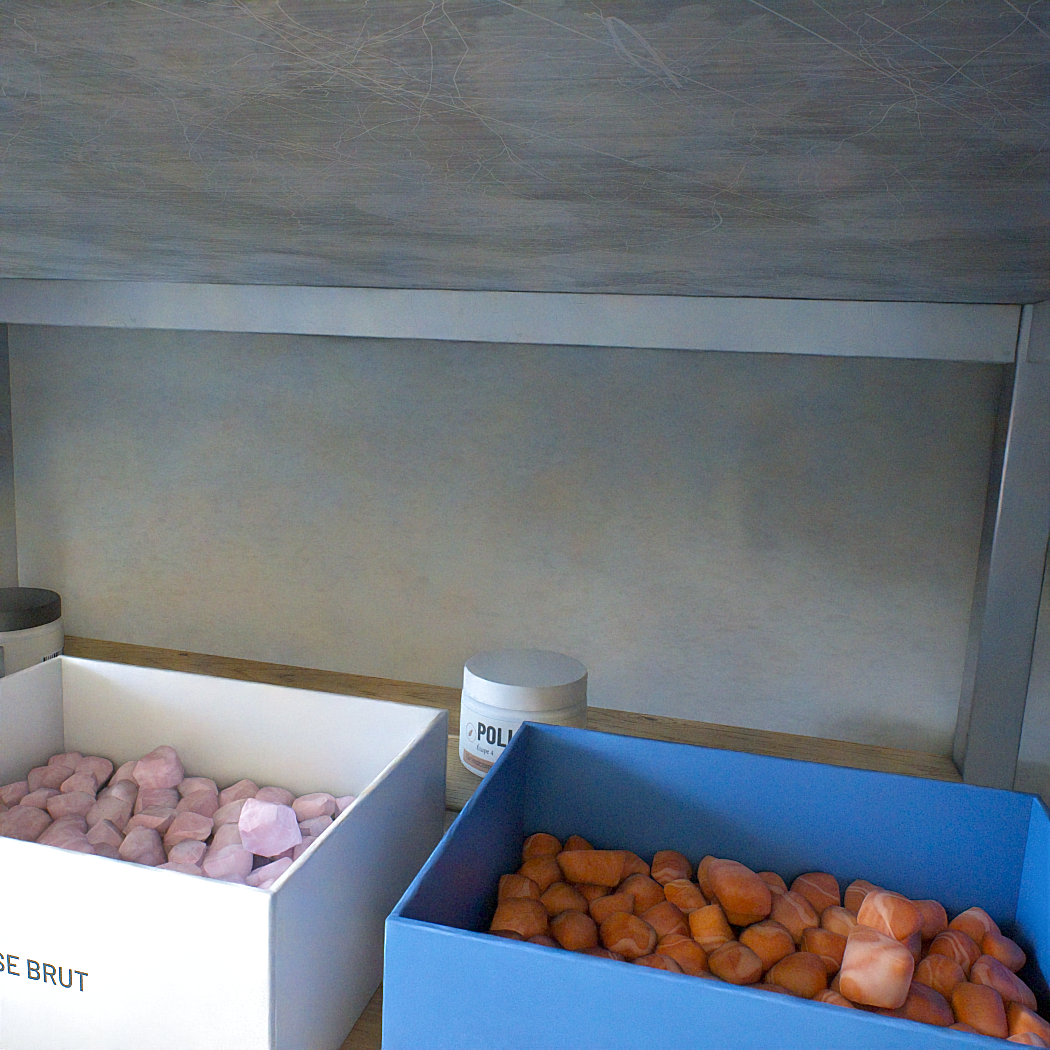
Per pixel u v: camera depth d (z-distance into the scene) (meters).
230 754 0.498
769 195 0.312
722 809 0.433
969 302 0.619
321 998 0.339
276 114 0.242
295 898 0.311
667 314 0.670
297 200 0.365
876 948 0.337
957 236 0.372
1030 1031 0.330
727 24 0.168
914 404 0.698
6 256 0.632
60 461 0.900
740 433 0.734
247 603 0.870
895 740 0.738
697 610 0.763
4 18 0.183
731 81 0.199
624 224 0.383
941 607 0.715
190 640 0.892
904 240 0.388
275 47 0.192
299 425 0.830
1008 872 0.405
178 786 0.482
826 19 0.163
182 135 0.270
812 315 0.645
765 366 0.721
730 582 0.753
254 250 0.530
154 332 0.853
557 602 0.793
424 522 0.813
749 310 0.655
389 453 0.812
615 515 0.769
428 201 0.354
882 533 0.718
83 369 0.878
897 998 0.328
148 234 0.486
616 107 0.221
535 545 0.790
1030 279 0.490
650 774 0.440
